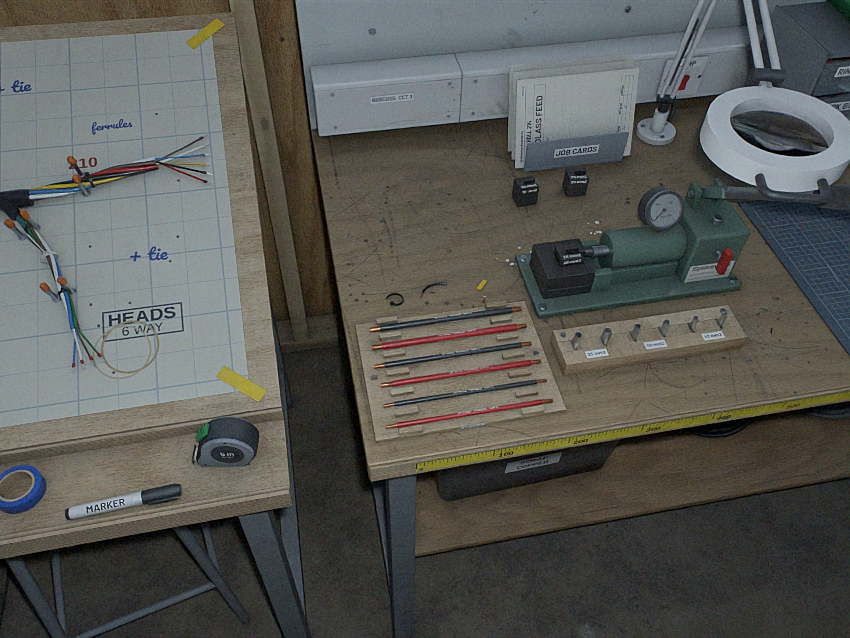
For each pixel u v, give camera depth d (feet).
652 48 4.282
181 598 4.842
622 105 4.113
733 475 5.478
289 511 5.348
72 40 3.879
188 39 3.948
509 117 4.169
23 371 3.244
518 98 3.975
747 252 3.806
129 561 5.692
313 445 6.381
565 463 5.220
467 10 4.042
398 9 3.959
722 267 3.431
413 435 3.041
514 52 4.227
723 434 5.645
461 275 3.658
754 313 3.533
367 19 3.965
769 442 5.670
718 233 3.402
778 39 4.103
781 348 3.396
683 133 4.470
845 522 6.030
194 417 3.238
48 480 3.120
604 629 5.433
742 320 3.502
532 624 5.444
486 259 3.735
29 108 3.713
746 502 6.122
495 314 3.447
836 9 4.054
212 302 3.433
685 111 4.621
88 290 3.401
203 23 3.996
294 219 6.190
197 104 3.810
